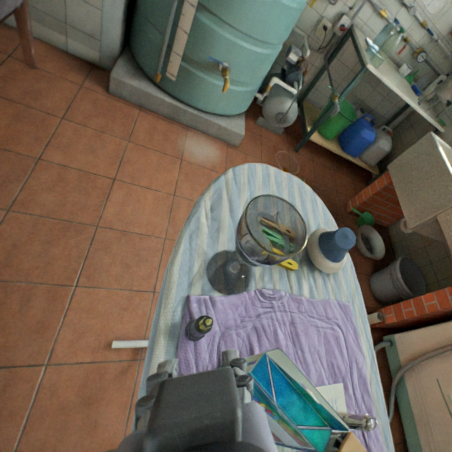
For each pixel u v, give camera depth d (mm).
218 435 91
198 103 1482
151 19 1215
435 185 1541
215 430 91
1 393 726
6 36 1178
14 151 999
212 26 1177
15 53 1168
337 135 2388
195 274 342
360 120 2193
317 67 2112
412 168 1704
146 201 1219
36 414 746
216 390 106
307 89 2230
